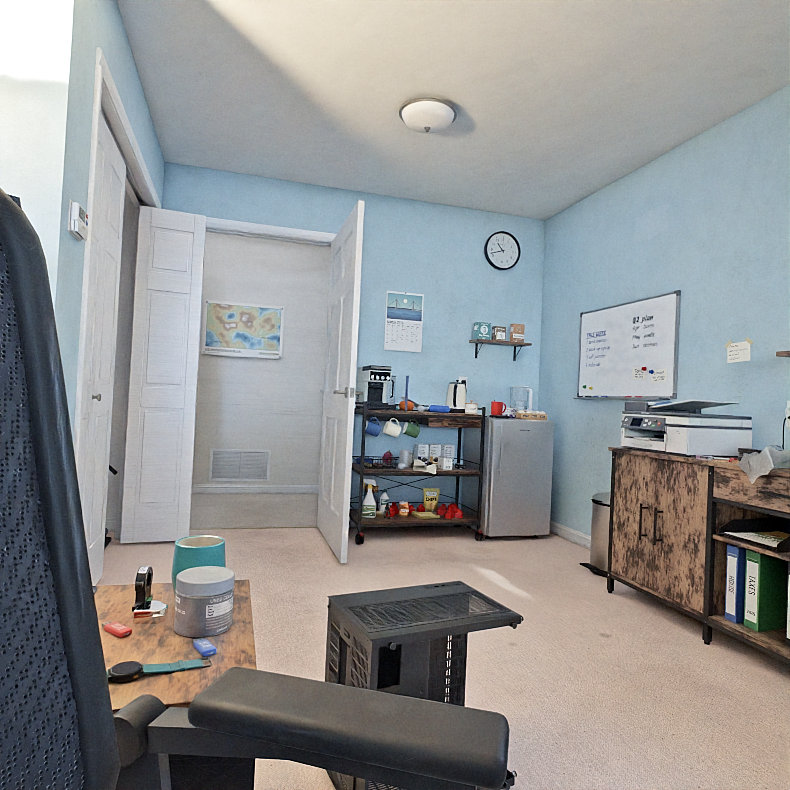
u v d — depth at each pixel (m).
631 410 2.773
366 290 4.060
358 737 0.372
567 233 4.163
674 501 2.439
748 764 1.479
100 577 2.626
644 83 2.559
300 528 3.898
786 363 2.456
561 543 3.822
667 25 2.170
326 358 3.910
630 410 2.780
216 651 0.728
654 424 2.574
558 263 4.260
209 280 5.089
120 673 0.639
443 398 4.221
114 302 2.631
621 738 1.569
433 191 3.983
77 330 1.884
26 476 0.362
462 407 3.967
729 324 2.751
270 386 5.234
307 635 2.150
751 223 2.661
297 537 3.644
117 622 0.784
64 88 1.650
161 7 2.204
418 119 2.817
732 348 2.726
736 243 2.736
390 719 0.391
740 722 1.681
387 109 2.894
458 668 1.555
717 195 2.861
